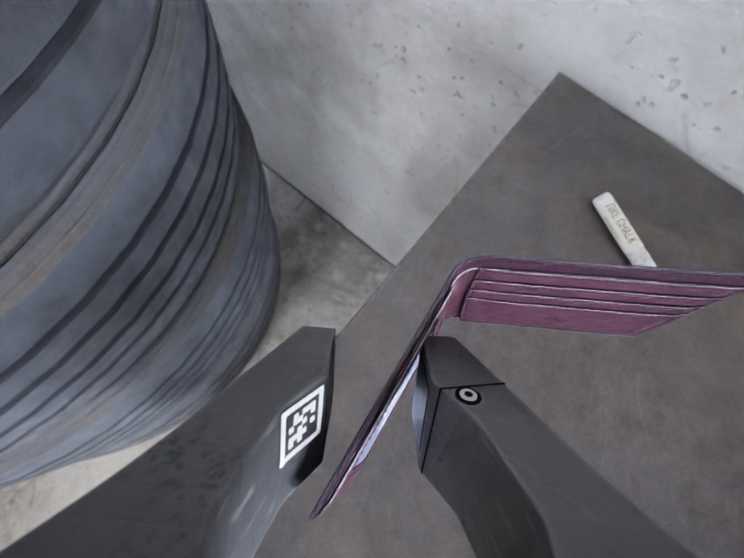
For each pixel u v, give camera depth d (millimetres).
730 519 279
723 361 318
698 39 340
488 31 458
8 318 298
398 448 271
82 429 531
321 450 89
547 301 113
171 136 385
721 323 329
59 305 331
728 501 283
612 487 60
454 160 671
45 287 310
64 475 979
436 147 676
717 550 271
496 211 341
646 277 93
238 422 67
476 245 328
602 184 363
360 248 1263
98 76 277
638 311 112
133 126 351
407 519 257
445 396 79
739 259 352
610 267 91
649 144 385
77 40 250
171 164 395
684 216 361
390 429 274
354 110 750
